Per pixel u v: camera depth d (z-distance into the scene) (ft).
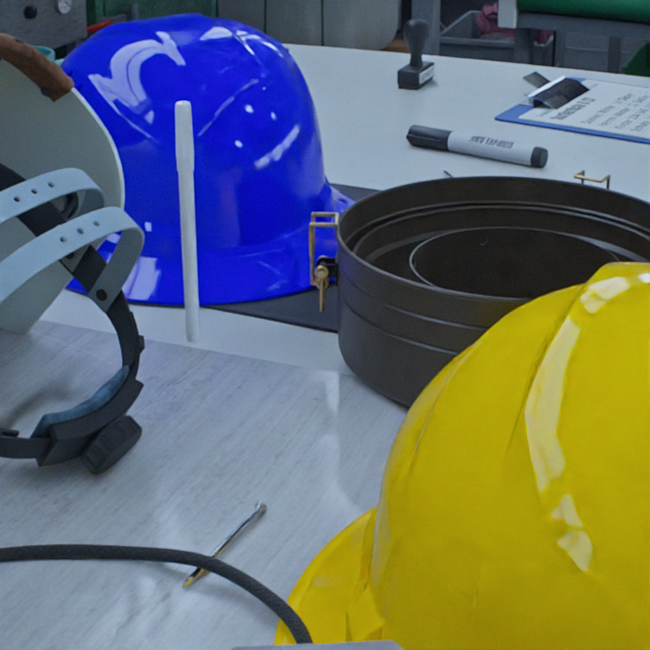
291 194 2.800
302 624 1.612
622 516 1.236
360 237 2.551
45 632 1.655
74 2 11.598
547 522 1.262
